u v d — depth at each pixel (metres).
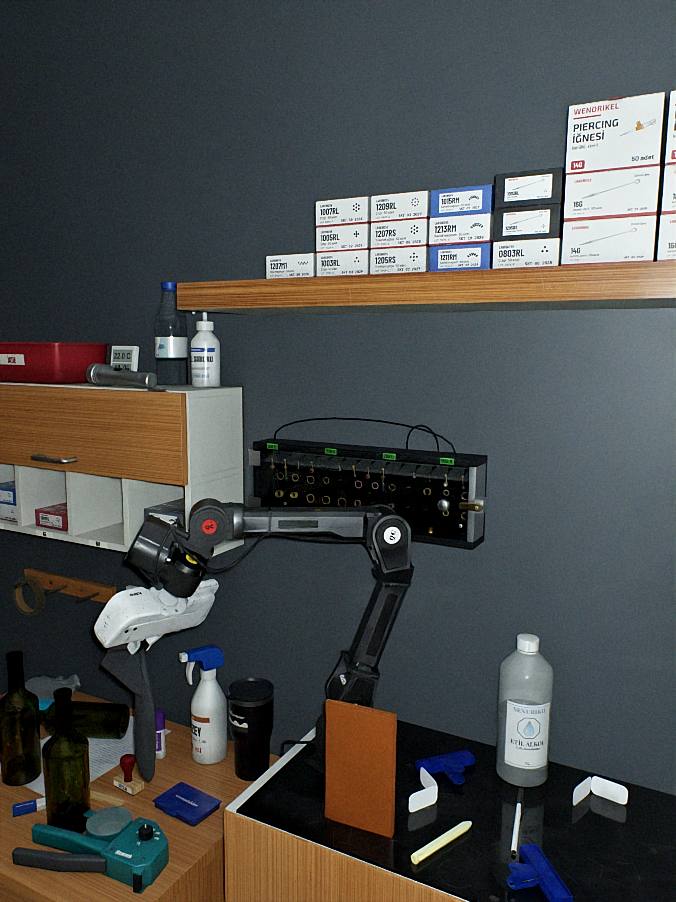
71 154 1.589
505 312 1.183
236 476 1.454
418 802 1.084
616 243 0.893
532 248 0.943
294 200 1.341
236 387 1.432
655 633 1.137
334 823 1.054
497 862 0.977
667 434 1.091
